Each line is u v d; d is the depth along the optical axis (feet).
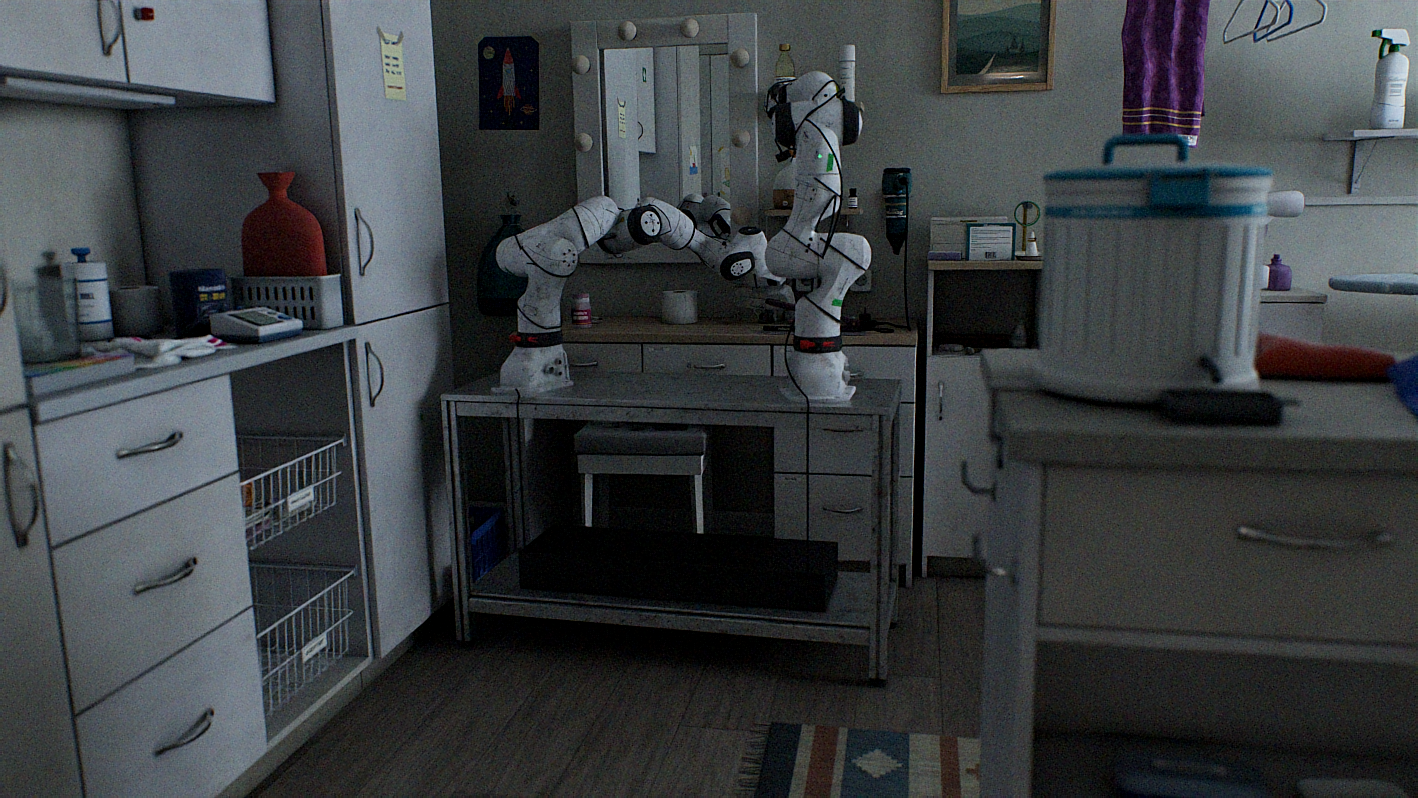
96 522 5.452
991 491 5.346
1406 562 3.722
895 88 10.983
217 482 6.393
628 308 11.972
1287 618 3.836
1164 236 4.010
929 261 10.209
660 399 8.473
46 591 5.145
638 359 10.507
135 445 5.714
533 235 9.073
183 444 6.089
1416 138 10.161
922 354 11.440
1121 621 3.952
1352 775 4.578
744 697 8.278
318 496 8.176
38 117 7.146
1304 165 10.389
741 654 9.048
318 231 7.611
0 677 4.894
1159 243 4.020
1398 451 3.607
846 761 7.296
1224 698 4.819
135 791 5.765
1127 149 10.668
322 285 7.578
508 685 8.552
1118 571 3.920
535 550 9.275
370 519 8.206
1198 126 9.654
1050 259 4.385
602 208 9.443
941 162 11.033
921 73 10.906
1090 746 4.853
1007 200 10.978
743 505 12.149
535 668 8.850
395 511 8.598
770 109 9.639
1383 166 10.259
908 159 11.090
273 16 7.582
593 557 9.074
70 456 5.276
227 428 6.476
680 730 7.788
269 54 7.596
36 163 7.138
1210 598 3.875
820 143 8.215
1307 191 10.427
